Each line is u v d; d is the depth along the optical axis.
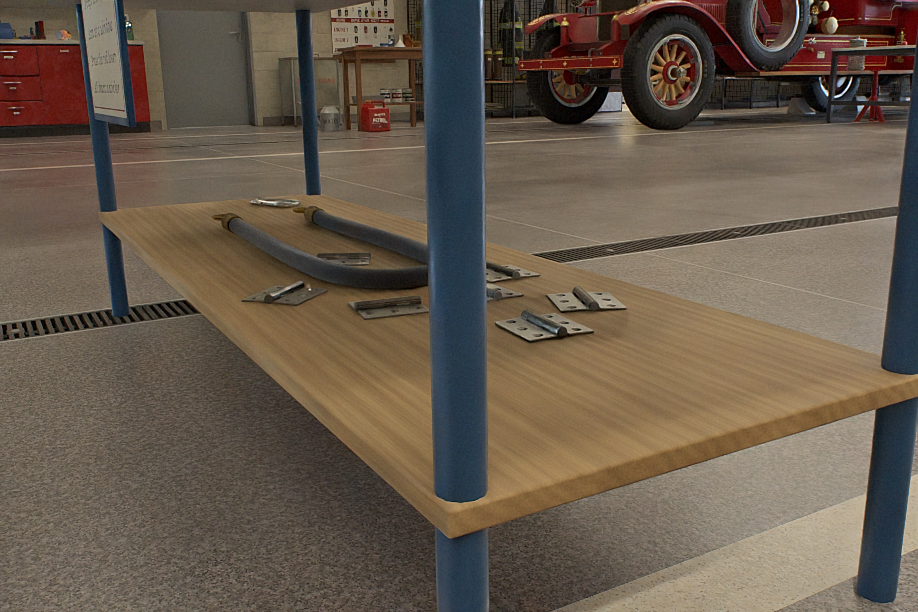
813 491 1.003
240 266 1.210
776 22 9.128
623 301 0.989
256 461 1.104
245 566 0.864
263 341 0.856
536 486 0.545
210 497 1.010
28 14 8.491
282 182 4.212
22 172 4.896
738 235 2.633
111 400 1.326
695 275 2.105
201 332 1.683
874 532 0.778
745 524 0.931
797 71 8.581
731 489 1.011
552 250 2.437
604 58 7.752
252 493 1.018
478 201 0.484
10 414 1.275
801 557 0.866
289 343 0.848
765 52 8.328
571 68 8.185
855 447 1.120
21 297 1.985
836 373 0.740
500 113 11.381
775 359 0.779
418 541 0.907
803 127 8.061
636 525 0.933
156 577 0.847
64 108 8.388
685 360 0.780
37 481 1.058
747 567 0.850
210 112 9.700
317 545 0.902
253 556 0.883
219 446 1.152
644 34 7.611
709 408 0.666
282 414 1.260
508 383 0.727
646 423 0.639
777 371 0.747
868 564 0.788
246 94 9.856
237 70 9.751
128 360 1.518
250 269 1.189
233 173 4.670
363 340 0.855
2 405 1.312
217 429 1.209
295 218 1.632
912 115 0.695
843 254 2.326
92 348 1.591
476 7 0.458
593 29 8.934
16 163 5.481
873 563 0.784
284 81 9.588
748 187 3.760
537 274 1.120
